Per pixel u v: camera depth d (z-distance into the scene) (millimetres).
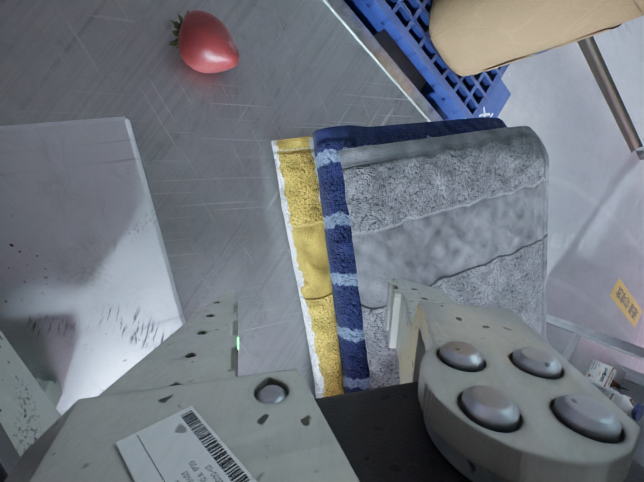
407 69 1140
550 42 778
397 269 168
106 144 140
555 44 781
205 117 166
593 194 1767
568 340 1901
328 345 194
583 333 1417
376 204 155
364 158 150
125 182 145
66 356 146
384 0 899
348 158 151
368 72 201
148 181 160
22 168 130
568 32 729
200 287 178
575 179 1674
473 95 1137
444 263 189
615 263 1993
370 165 151
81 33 140
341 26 189
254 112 176
